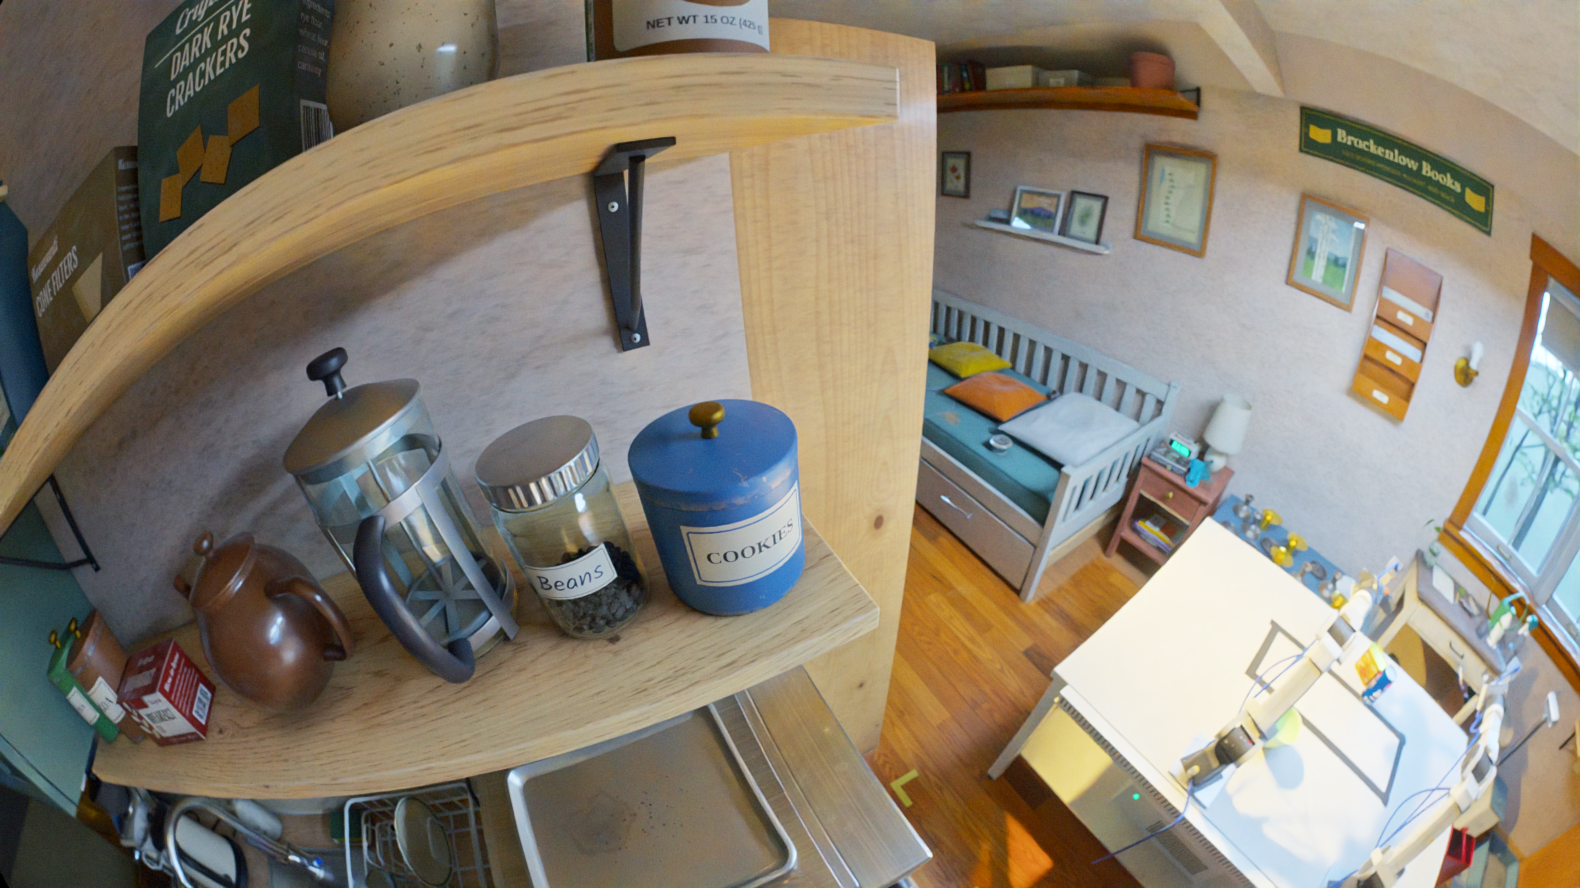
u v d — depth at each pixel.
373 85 0.087
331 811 0.359
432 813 0.411
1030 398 2.225
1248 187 1.210
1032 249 2.387
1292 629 0.803
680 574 0.284
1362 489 1.039
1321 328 1.114
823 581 0.323
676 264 0.366
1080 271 2.156
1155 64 1.155
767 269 0.492
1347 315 0.988
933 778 1.288
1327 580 1.108
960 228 2.826
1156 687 0.797
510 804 0.331
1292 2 0.442
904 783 1.283
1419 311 0.664
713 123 0.133
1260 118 1.020
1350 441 1.077
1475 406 0.474
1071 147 1.909
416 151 0.086
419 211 0.194
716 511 0.249
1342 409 1.094
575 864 0.300
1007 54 1.834
